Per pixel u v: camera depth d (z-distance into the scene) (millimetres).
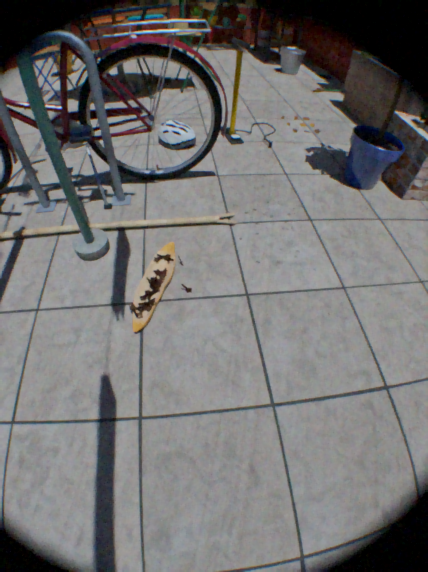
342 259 1119
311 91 2418
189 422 757
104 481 665
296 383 824
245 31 3555
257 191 1383
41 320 939
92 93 903
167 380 827
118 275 1059
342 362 861
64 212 1283
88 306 978
